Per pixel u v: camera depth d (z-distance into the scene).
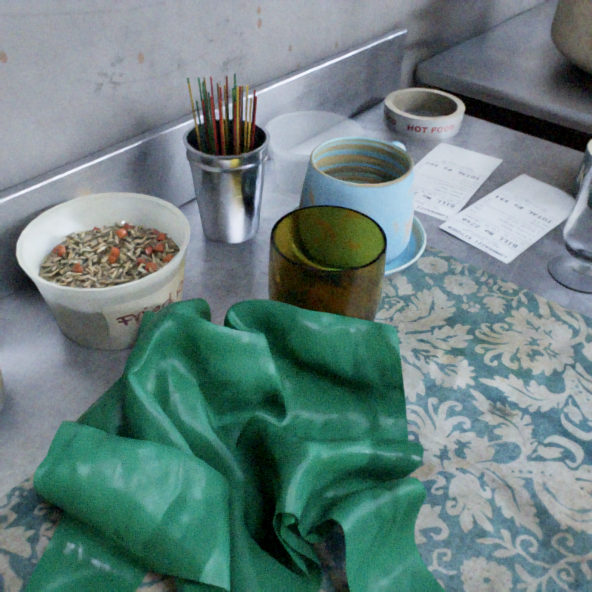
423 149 0.671
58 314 0.412
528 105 0.744
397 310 0.465
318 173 0.444
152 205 0.459
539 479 0.354
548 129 0.829
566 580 0.309
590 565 0.315
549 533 0.329
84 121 0.467
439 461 0.362
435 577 0.309
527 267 0.511
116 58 0.464
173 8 0.483
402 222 0.460
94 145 0.485
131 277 0.412
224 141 0.478
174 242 0.457
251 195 0.500
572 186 0.606
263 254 0.517
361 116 0.734
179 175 0.553
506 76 0.790
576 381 0.413
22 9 0.394
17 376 0.408
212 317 0.456
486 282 0.493
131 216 0.469
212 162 0.468
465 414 0.389
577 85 0.771
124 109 0.491
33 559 0.312
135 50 0.474
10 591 0.300
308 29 0.620
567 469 0.360
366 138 0.488
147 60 0.486
